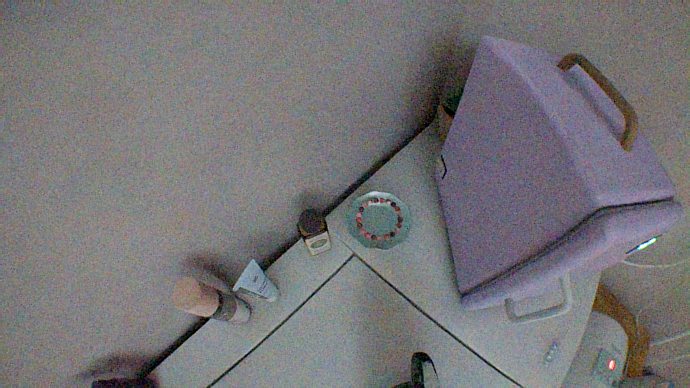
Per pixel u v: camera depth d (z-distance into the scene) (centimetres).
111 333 17.2
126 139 12.1
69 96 7.3
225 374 26.6
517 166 19.1
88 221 11.8
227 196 23.2
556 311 14.6
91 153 10.2
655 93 17.4
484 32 35.5
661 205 10.2
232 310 25.2
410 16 26.6
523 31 30.2
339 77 25.2
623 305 36.8
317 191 36.7
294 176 30.2
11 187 5.2
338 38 21.4
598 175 11.3
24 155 5.7
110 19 7.0
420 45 32.8
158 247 19.0
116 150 11.8
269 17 15.1
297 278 33.7
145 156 14.0
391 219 38.5
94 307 14.4
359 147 38.4
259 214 29.1
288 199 32.1
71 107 7.7
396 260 35.3
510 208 20.4
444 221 38.7
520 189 18.8
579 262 12.1
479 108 25.1
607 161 12.0
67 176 9.2
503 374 25.9
